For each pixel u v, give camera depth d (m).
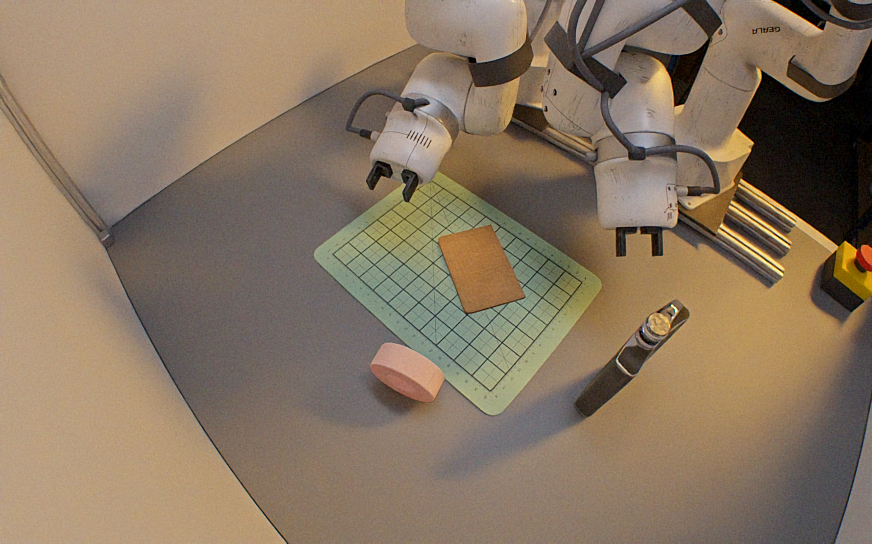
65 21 0.356
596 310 0.472
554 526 0.337
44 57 0.358
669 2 0.246
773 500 0.326
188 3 0.469
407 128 0.423
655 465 0.364
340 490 0.360
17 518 0.085
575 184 0.595
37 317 0.198
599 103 0.315
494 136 0.659
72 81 0.404
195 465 0.290
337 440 0.389
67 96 0.409
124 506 0.155
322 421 0.400
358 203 0.575
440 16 0.362
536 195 0.581
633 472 0.362
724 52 0.403
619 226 0.341
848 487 0.315
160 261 0.519
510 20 0.354
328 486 0.362
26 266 0.222
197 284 0.497
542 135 0.654
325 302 0.483
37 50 0.346
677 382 0.415
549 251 0.520
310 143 0.656
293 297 0.487
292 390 0.419
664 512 0.336
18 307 0.180
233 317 0.470
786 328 0.445
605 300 0.480
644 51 1.693
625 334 0.453
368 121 0.687
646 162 0.326
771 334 0.442
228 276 0.504
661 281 0.494
